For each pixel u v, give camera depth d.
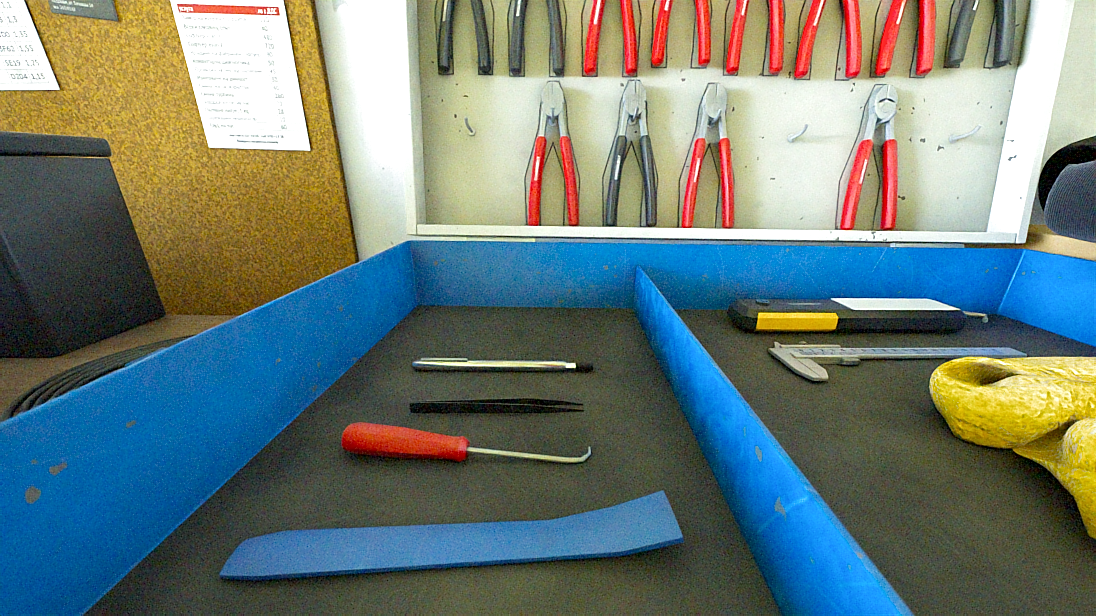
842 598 0.122
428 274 0.481
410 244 0.468
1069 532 0.191
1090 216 0.370
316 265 0.649
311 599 0.157
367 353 0.364
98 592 0.156
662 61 0.458
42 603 0.140
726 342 0.398
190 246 0.640
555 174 0.490
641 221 0.499
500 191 0.494
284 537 0.176
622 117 0.470
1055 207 0.397
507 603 0.156
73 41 0.540
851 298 0.450
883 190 0.485
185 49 0.541
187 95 0.562
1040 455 0.240
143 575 0.165
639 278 0.452
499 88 0.475
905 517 0.198
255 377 0.235
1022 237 0.464
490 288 0.486
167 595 0.158
